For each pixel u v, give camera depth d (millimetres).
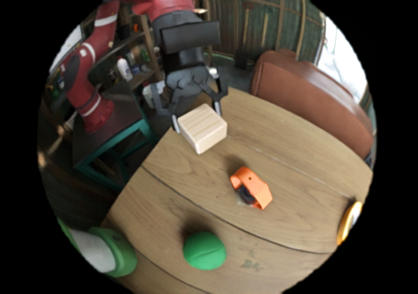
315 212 202
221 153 290
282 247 179
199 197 247
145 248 195
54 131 683
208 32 136
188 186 259
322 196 216
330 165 247
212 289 144
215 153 291
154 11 161
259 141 297
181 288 146
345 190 205
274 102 737
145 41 904
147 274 160
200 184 260
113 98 646
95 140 511
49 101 512
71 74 290
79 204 418
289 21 1088
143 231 213
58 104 482
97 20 267
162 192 255
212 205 238
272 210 222
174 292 137
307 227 189
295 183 242
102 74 1033
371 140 340
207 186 257
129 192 255
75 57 269
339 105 468
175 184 262
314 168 251
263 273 154
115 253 138
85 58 312
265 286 131
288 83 605
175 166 281
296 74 558
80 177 674
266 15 1173
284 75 595
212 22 128
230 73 1859
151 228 217
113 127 538
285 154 276
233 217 224
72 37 225
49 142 464
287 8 914
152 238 207
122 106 601
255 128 315
